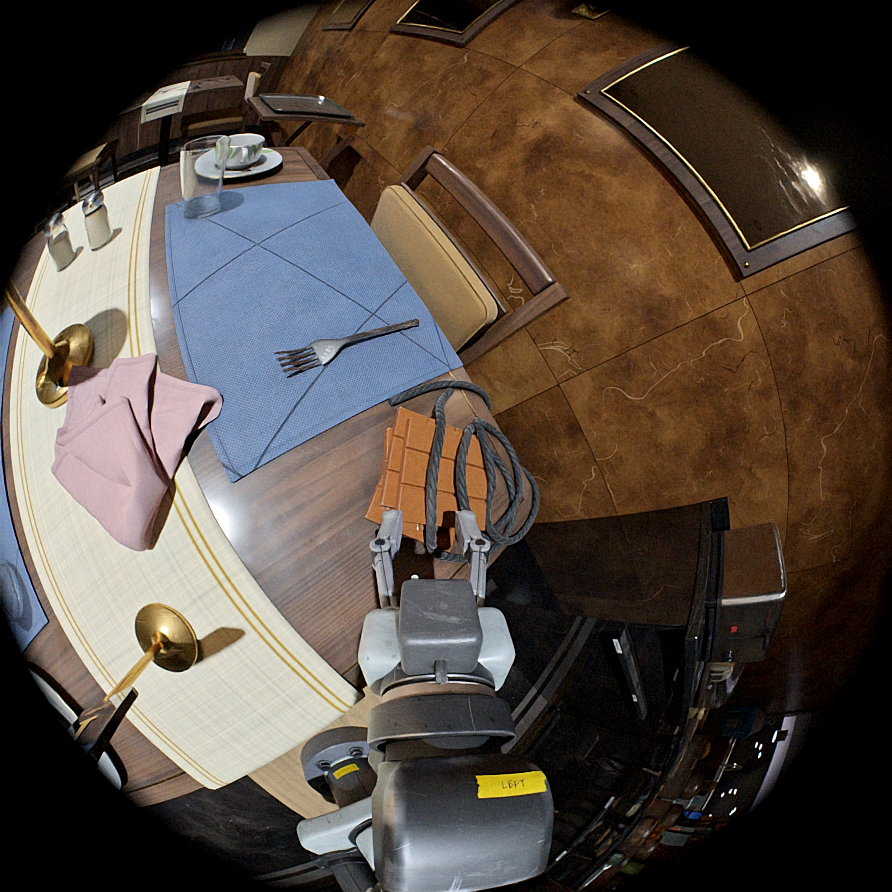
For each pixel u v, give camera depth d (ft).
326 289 0.861
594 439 2.531
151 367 0.450
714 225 0.809
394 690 0.198
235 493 0.584
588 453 2.653
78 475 0.255
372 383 0.887
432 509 0.683
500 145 1.449
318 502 0.712
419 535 0.776
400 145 1.940
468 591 0.250
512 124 1.225
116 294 0.355
